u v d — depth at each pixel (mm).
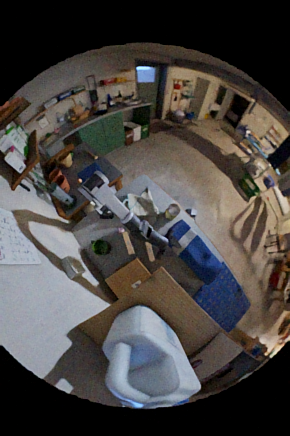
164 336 128
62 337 127
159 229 716
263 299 1203
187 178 1811
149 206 736
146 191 775
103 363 124
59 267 351
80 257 580
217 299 593
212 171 1883
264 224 1636
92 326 203
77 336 167
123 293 488
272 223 1647
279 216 1708
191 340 190
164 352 87
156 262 668
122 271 515
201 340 187
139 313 176
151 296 230
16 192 282
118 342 104
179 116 2034
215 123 2612
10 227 190
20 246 206
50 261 322
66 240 559
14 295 99
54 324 144
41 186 514
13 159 177
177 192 1737
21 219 264
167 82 1054
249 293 1298
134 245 692
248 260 1464
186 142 2084
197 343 184
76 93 601
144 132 1918
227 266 654
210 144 2133
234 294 595
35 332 78
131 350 94
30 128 641
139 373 57
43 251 317
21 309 92
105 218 726
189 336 195
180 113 1941
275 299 1079
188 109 2141
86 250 679
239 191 1799
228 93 1113
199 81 935
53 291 236
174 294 231
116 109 1106
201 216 1647
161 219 732
